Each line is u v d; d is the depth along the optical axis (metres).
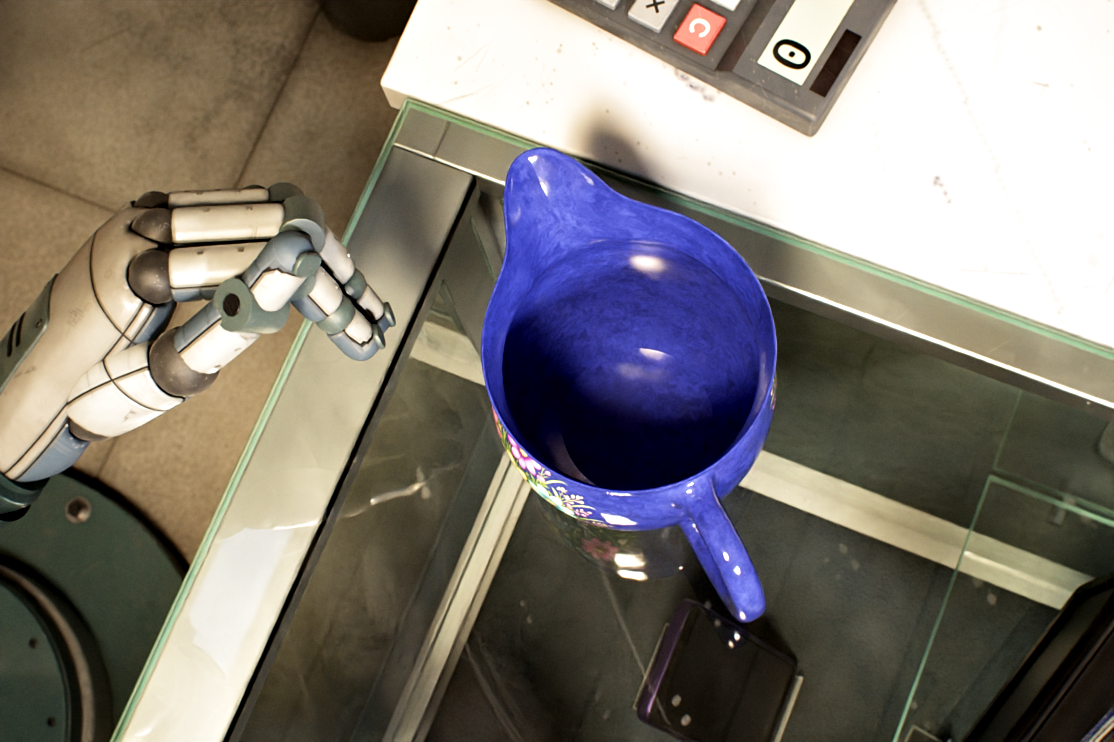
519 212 0.519
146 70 1.733
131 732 0.618
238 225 0.514
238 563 0.630
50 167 1.715
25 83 1.743
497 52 0.665
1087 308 0.616
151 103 1.723
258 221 0.515
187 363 0.497
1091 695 0.499
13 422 0.524
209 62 1.729
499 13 0.669
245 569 0.630
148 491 1.618
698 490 0.516
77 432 0.526
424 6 0.673
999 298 0.620
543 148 0.517
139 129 1.717
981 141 0.637
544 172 0.521
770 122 0.646
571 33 0.664
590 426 0.619
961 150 0.636
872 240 0.631
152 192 0.536
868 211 0.634
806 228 0.634
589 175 0.516
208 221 0.513
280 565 0.629
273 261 0.475
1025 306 0.619
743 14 0.646
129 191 1.700
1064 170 0.631
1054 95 0.638
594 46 0.662
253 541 0.632
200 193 0.534
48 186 1.711
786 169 0.641
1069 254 0.622
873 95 0.645
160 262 0.497
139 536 1.559
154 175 1.702
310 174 1.686
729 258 0.514
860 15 0.633
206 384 0.504
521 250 0.520
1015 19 0.648
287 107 1.707
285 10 1.735
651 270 0.584
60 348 0.510
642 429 0.617
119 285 0.499
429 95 0.663
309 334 0.651
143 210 0.524
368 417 0.642
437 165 0.664
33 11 1.763
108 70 1.737
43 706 1.433
